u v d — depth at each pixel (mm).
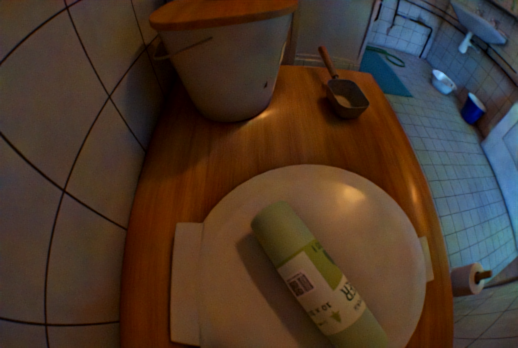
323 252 186
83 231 174
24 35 55
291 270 177
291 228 193
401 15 1279
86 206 185
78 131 170
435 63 1537
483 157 965
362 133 377
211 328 183
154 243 262
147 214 284
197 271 219
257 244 235
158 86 376
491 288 352
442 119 1122
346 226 244
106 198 227
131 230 269
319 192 269
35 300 74
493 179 867
